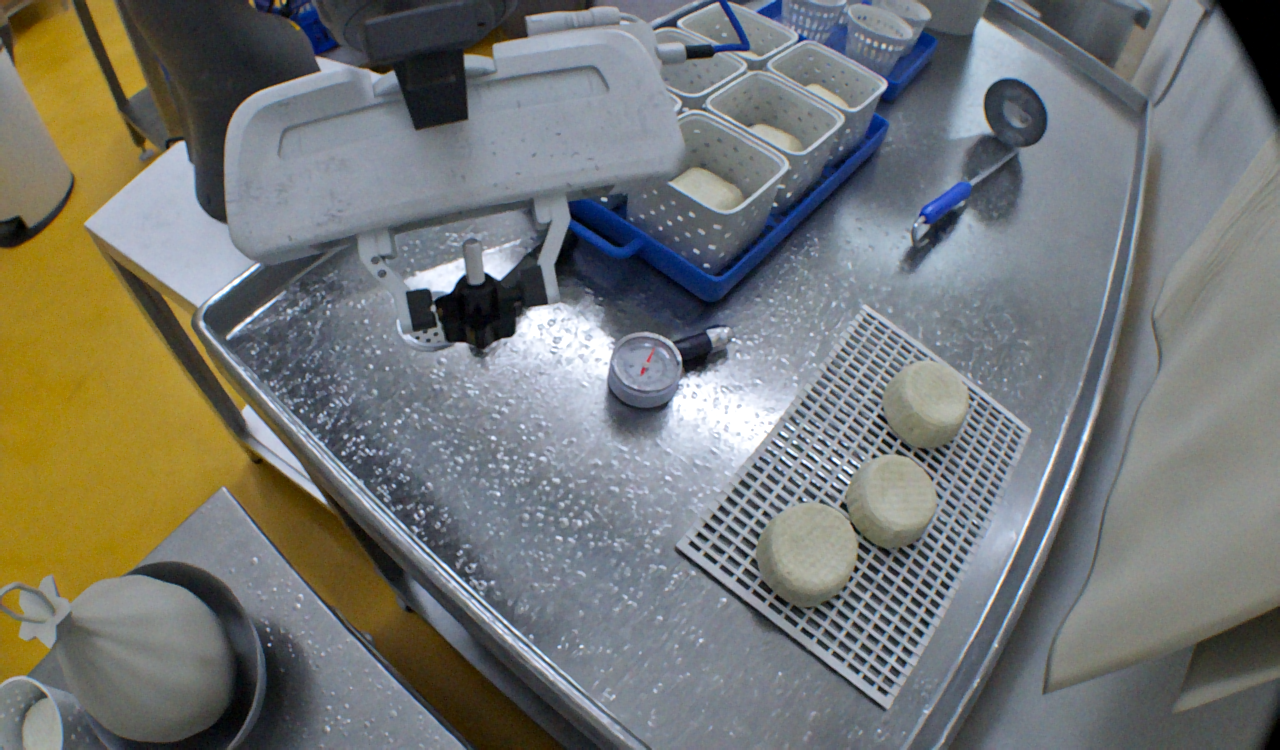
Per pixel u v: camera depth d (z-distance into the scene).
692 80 0.716
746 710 0.433
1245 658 0.133
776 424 0.536
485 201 0.284
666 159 0.284
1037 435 0.532
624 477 0.520
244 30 0.611
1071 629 0.237
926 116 0.765
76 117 2.269
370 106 0.276
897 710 0.425
